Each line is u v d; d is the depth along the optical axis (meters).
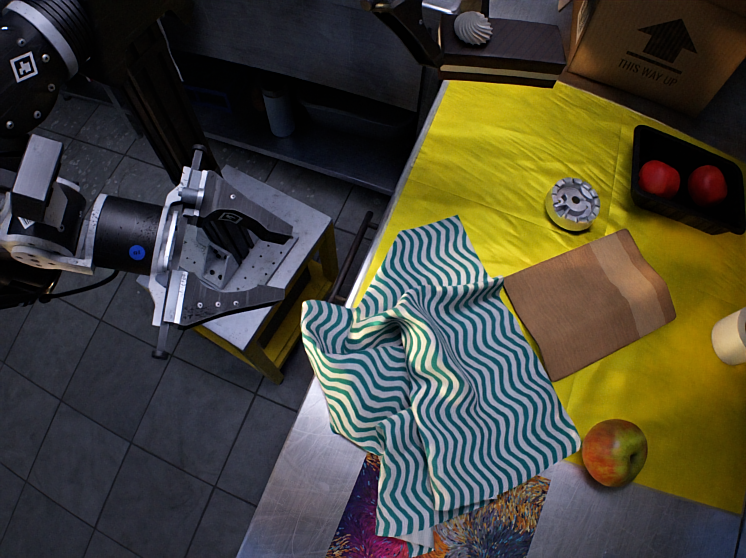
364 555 0.482
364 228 0.733
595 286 0.593
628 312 0.572
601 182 0.662
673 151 0.647
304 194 1.685
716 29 0.559
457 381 0.510
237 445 1.369
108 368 1.441
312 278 1.405
